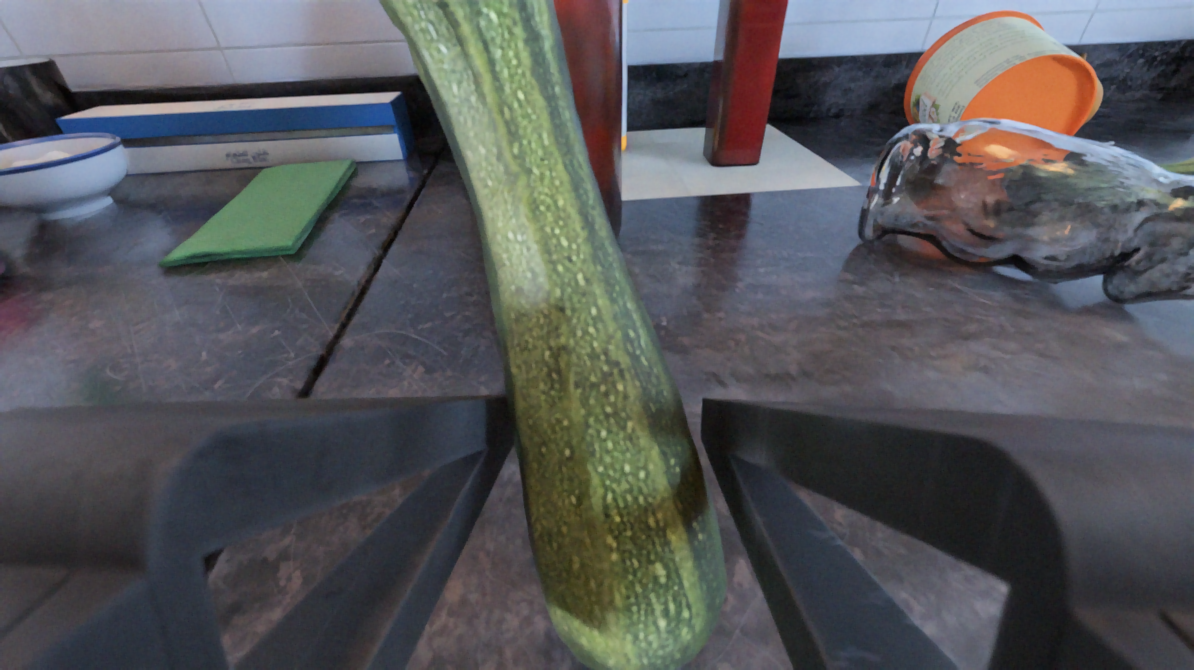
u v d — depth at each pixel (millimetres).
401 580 66
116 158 403
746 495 79
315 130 477
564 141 85
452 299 281
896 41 565
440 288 291
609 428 80
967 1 546
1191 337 233
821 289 277
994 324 246
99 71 516
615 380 82
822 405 71
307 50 520
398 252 331
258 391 222
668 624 81
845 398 207
